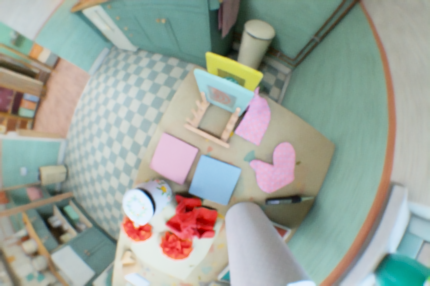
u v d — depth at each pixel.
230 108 0.266
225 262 0.285
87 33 0.741
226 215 0.288
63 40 0.506
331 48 0.446
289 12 0.530
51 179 0.842
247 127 0.298
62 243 0.533
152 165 0.289
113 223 1.134
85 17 0.560
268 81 1.211
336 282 0.092
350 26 0.270
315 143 0.301
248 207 0.261
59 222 0.689
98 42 0.979
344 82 0.324
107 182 1.160
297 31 0.649
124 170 1.168
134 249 0.284
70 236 0.686
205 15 0.499
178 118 0.304
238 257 0.132
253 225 0.188
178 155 0.290
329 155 0.300
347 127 0.276
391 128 0.124
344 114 0.302
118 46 1.140
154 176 0.297
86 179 1.158
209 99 0.270
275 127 0.303
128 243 0.286
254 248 0.133
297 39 0.721
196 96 0.306
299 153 0.300
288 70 1.126
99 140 1.183
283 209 0.293
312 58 0.688
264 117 0.300
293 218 0.292
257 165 0.285
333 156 0.302
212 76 0.171
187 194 0.295
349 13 0.258
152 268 0.281
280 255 0.109
